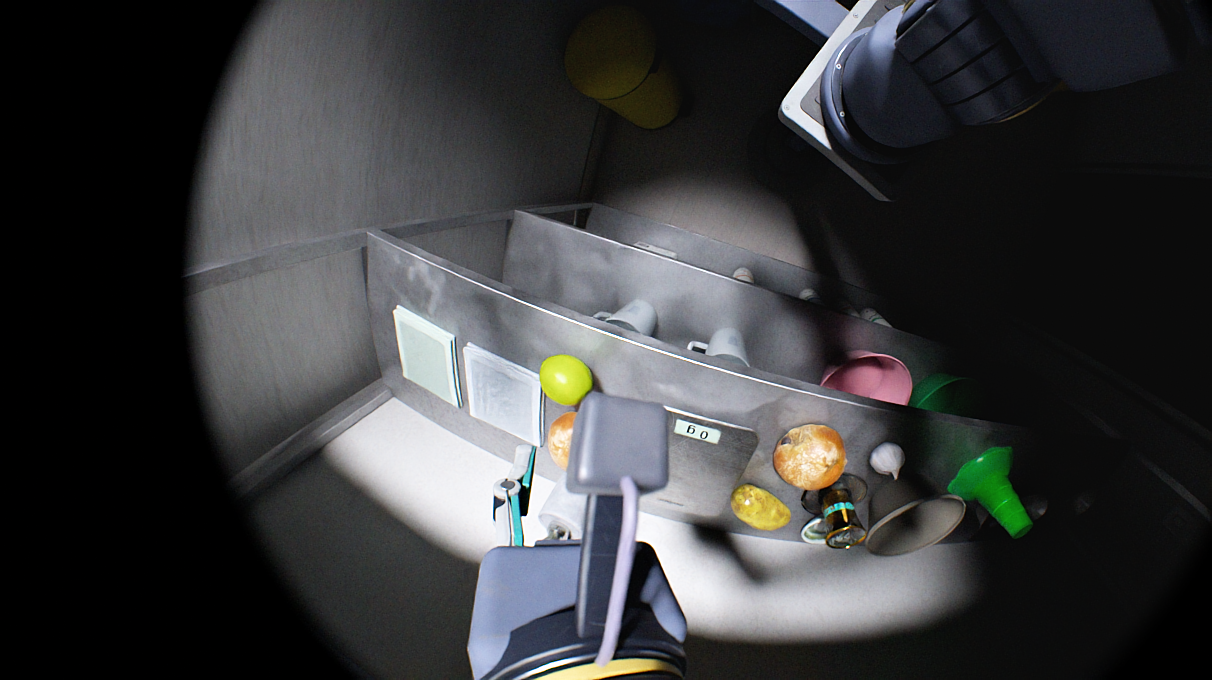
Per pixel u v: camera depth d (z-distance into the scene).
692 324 0.778
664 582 0.085
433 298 0.343
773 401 0.369
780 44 1.055
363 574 0.160
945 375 0.770
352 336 0.354
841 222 1.258
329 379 0.306
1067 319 0.972
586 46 0.649
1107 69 0.062
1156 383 0.527
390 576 0.181
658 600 0.076
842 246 1.287
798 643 0.293
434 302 0.344
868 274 1.320
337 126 0.248
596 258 0.733
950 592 0.382
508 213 0.678
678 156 1.196
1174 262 0.536
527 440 0.395
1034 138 1.097
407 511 0.267
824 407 0.371
